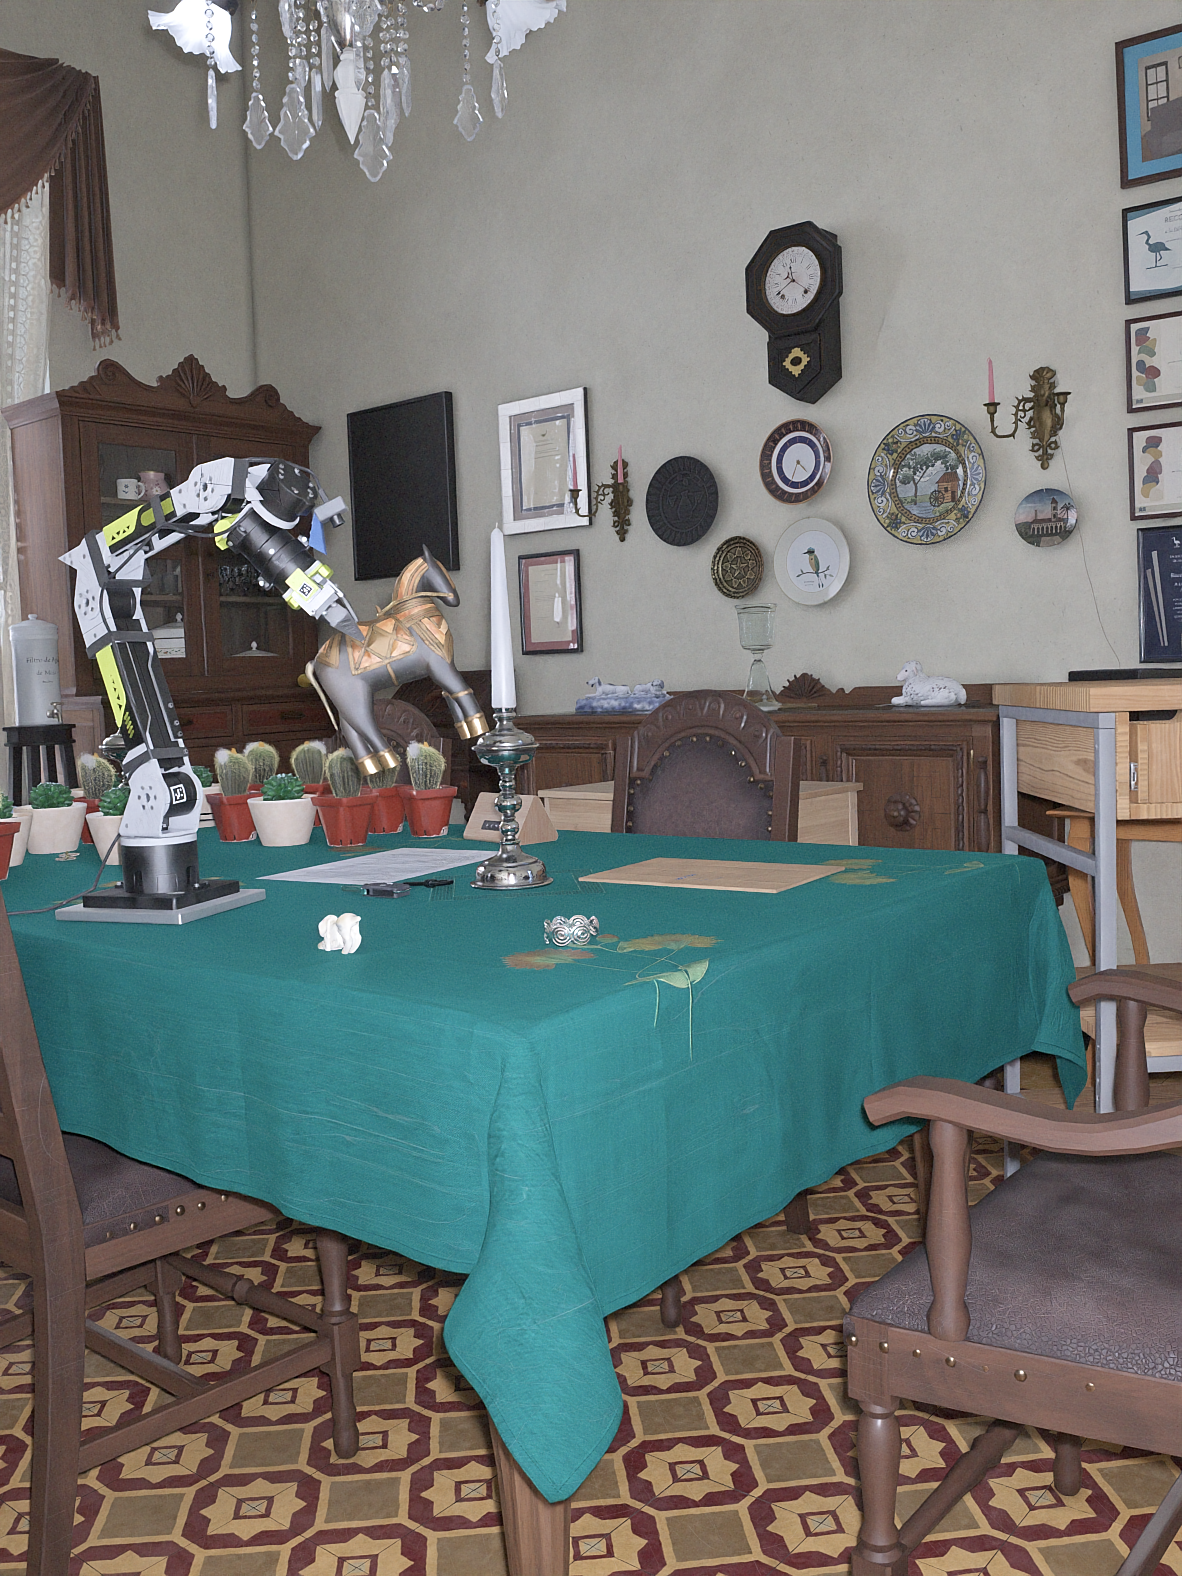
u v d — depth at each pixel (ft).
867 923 4.905
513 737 5.953
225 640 17.618
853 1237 8.048
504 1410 3.417
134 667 5.630
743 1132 4.281
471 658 15.961
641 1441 5.960
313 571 5.247
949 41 11.683
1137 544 11.009
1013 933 5.989
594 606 14.738
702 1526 5.328
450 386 15.807
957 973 5.471
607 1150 3.756
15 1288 7.703
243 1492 5.655
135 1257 5.120
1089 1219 4.374
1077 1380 3.717
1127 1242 4.201
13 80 14.528
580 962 4.380
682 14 13.377
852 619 12.800
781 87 12.761
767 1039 4.364
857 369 12.538
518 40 6.842
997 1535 5.172
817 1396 6.276
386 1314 7.281
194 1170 4.472
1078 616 11.449
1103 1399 3.685
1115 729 6.258
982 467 11.716
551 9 6.723
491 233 15.211
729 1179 4.231
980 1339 3.867
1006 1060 5.973
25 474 15.184
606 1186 3.760
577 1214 3.681
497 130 15.028
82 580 5.637
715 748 8.226
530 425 15.054
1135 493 11.023
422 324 16.009
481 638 15.832
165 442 15.640
